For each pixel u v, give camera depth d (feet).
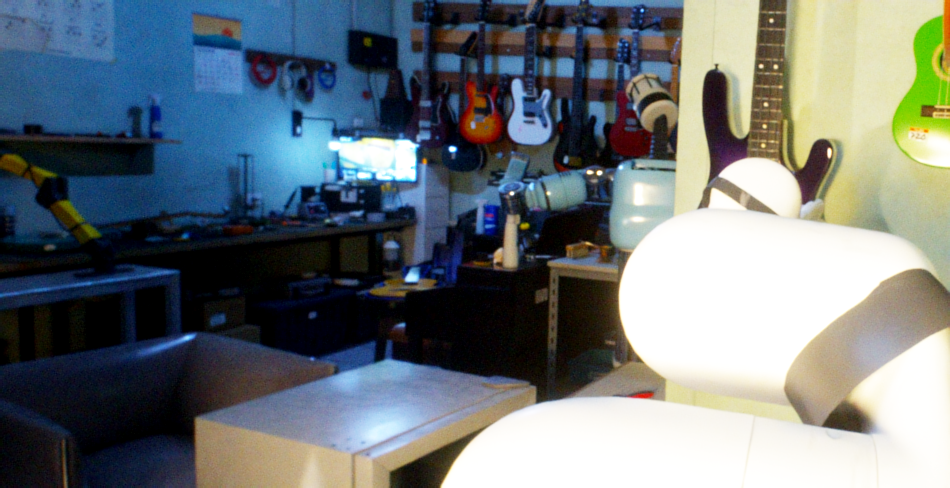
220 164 15.113
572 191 8.645
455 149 18.365
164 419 7.772
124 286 10.575
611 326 13.595
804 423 1.008
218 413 5.100
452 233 14.698
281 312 14.493
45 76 12.141
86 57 12.671
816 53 5.090
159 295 14.175
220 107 15.012
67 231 10.569
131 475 6.655
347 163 17.885
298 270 17.116
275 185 16.359
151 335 13.397
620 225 8.120
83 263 11.142
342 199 16.768
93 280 10.330
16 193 11.902
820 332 1.010
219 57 14.898
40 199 10.443
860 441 0.846
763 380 1.042
